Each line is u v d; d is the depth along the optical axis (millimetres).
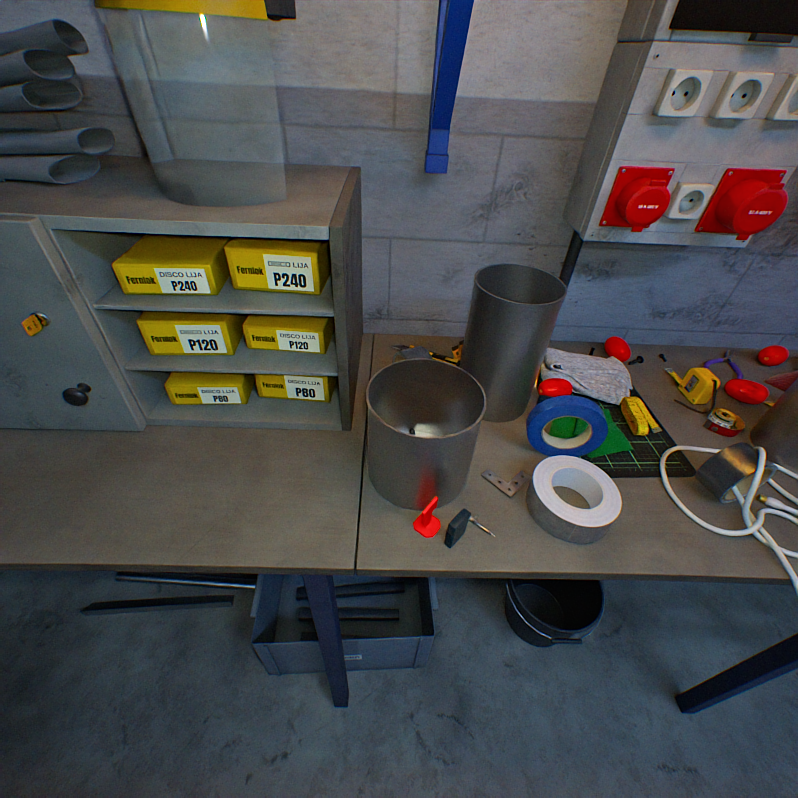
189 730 1154
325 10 627
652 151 640
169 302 600
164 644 1309
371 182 788
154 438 722
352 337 715
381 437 565
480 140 741
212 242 653
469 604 1445
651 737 1191
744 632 1420
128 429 721
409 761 1124
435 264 899
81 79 682
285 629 1353
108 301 595
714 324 1001
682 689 1283
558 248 875
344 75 678
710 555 600
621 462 725
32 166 570
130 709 1184
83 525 591
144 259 594
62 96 609
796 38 554
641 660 1337
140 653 1288
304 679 1254
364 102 703
